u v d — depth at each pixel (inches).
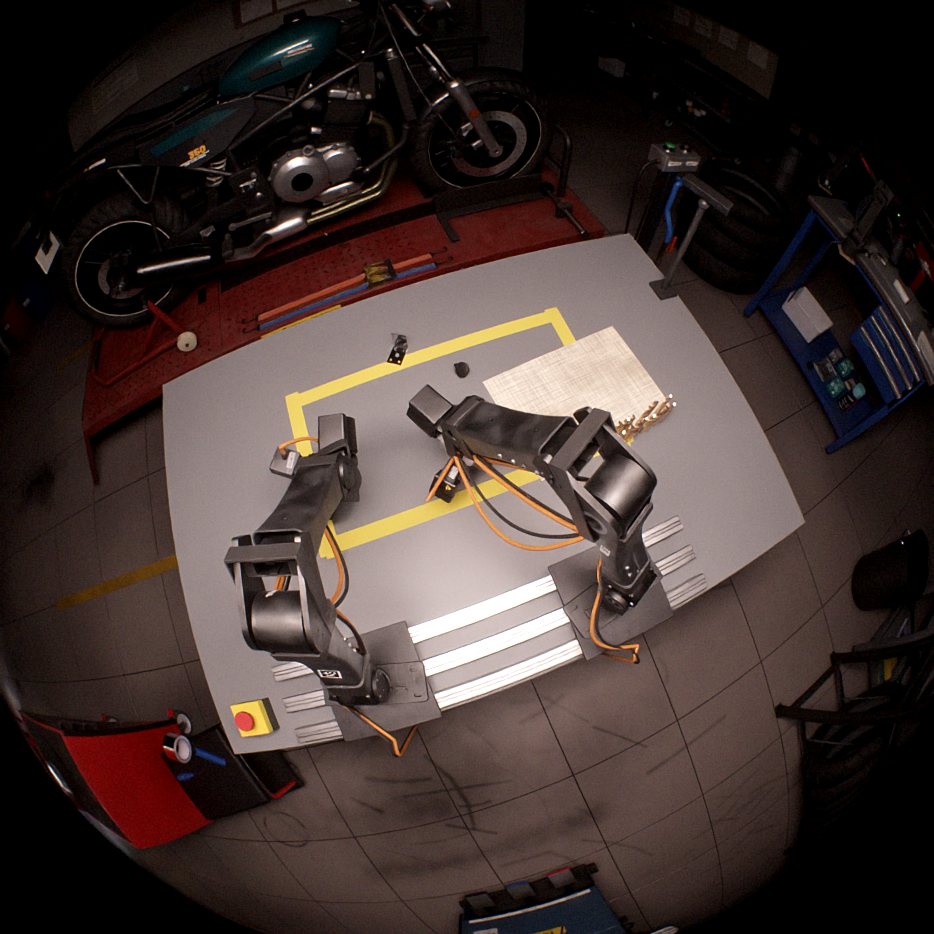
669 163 43.06
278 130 76.92
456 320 39.49
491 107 108.42
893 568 44.62
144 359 50.96
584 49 129.77
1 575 56.20
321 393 36.97
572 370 37.39
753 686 52.84
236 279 57.68
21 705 38.92
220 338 53.62
